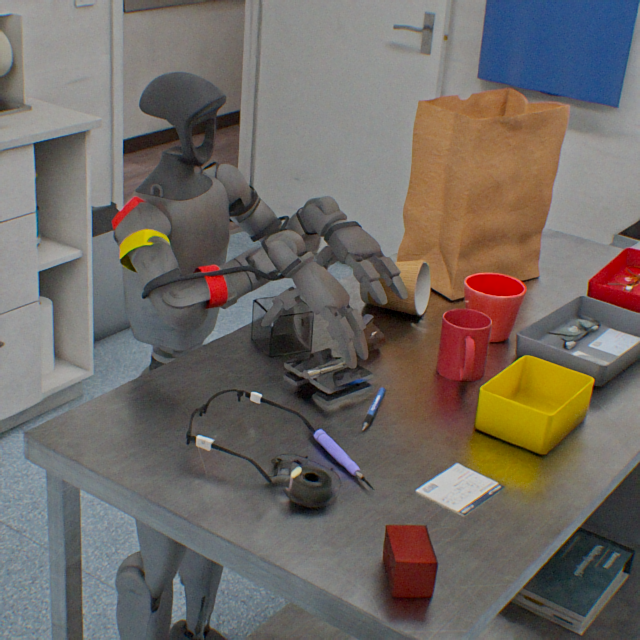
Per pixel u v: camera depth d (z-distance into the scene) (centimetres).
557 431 164.2
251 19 463.6
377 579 134.4
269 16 452.2
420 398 176.8
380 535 142.6
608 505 278.8
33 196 301.8
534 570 141.7
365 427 166.1
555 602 234.9
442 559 138.9
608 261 238.2
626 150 394.0
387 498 150.4
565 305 204.0
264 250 172.7
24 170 296.4
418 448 162.8
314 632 229.0
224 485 150.7
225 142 623.6
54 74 375.3
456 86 426.4
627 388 184.7
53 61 373.2
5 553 277.6
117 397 170.6
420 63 418.7
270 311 175.8
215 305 170.8
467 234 208.2
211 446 153.5
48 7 364.6
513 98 222.5
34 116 308.8
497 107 223.5
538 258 225.5
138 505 148.6
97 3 381.2
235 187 204.3
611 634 234.6
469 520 147.0
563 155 408.8
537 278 226.6
